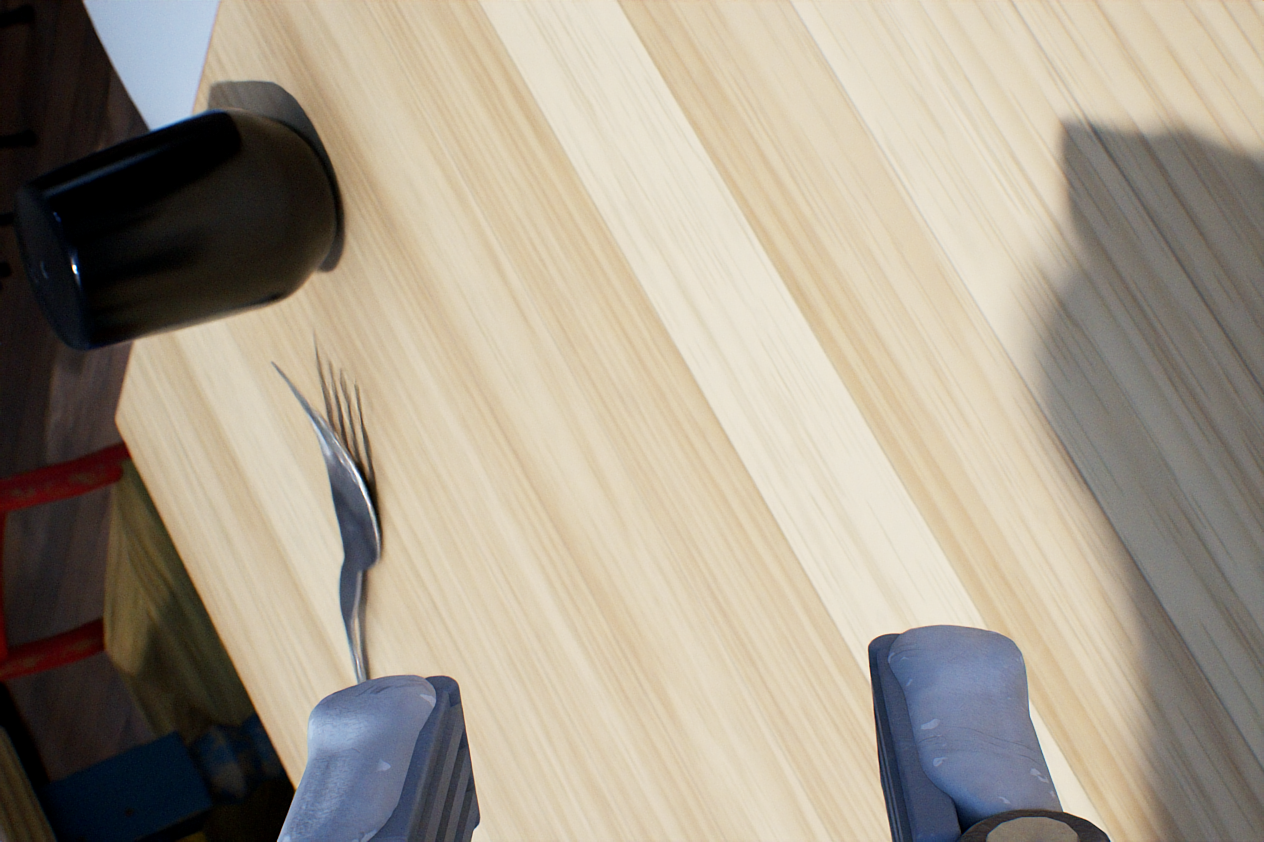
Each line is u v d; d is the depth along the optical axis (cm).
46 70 378.3
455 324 54.4
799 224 40.5
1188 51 31.1
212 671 241.3
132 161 55.2
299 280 57.2
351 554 65.0
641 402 47.8
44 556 497.4
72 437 443.5
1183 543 34.6
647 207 44.8
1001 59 34.4
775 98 39.8
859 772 45.2
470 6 48.3
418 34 50.9
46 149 393.4
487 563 57.6
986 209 35.9
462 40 49.1
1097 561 36.5
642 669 52.0
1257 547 33.2
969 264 36.7
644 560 50.1
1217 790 35.9
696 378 45.5
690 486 47.2
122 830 209.3
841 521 42.7
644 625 51.2
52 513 478.0
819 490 42.9
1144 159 32.5
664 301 45.5
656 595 50.2
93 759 524.0
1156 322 33.4
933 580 40.7
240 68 60.5
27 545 507.8
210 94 63.1
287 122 59.0
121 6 117.5
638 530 49.9
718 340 44.2
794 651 45.8
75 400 432.4
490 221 50.9
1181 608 35.1
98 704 501.1
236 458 71.8
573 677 55.5
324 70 55.9
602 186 46.1
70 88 370.6
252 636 76.8
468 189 51.3
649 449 48.2
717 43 40.8
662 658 51.0
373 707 20.9
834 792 46.4
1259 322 31.6
